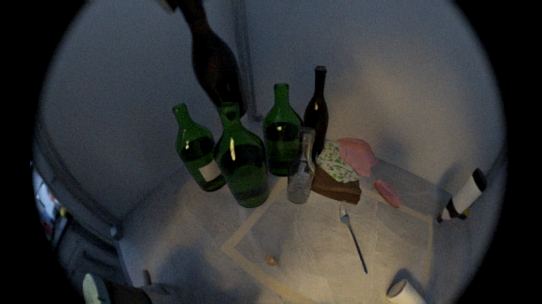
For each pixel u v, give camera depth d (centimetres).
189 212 32.9
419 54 15.6
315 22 29.0
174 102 37.0
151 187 38.0
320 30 30.2
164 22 20.5
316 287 18.1
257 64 51.8
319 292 17.1
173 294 14.3
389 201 28.8
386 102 31.3
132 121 26.8
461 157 15.3
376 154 43.0
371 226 25.9
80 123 11.1
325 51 34.0
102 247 28.7
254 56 49.9
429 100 20.2
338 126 47.7
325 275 19.8
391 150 37.9
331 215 30.4
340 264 21.0
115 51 13.3
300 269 21.7
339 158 40.4
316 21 28.6
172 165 44.0
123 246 20.2
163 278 17.5
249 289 18.9
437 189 26.2
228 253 25.0
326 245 24.9
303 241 26.5
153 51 23.4
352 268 19.6
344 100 40.5
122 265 15.4
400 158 36.5
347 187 33.8
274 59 46.1
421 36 11.6
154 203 34.4
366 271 17.7
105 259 26.4
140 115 28.6
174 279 18.2
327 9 24.0
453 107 13.8
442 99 16.3
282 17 32.8
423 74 18.0
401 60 20.9
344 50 30.4
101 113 17.0
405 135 31.6
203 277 20.1
